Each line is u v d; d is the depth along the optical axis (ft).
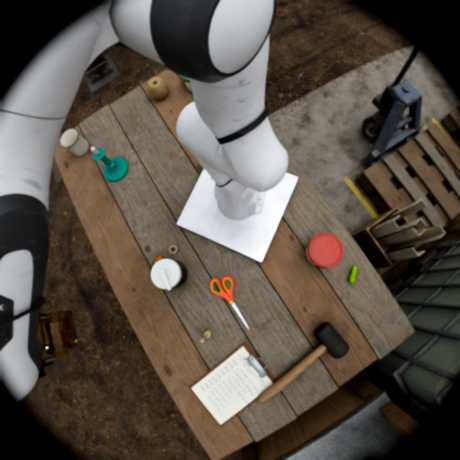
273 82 5.999
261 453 2.474
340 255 2.281
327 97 5.788
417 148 4.962
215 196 2.655
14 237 0.451
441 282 3.325
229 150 1.296
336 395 2.717
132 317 2.562
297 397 2.294
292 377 2.224
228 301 2.496
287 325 2.434
